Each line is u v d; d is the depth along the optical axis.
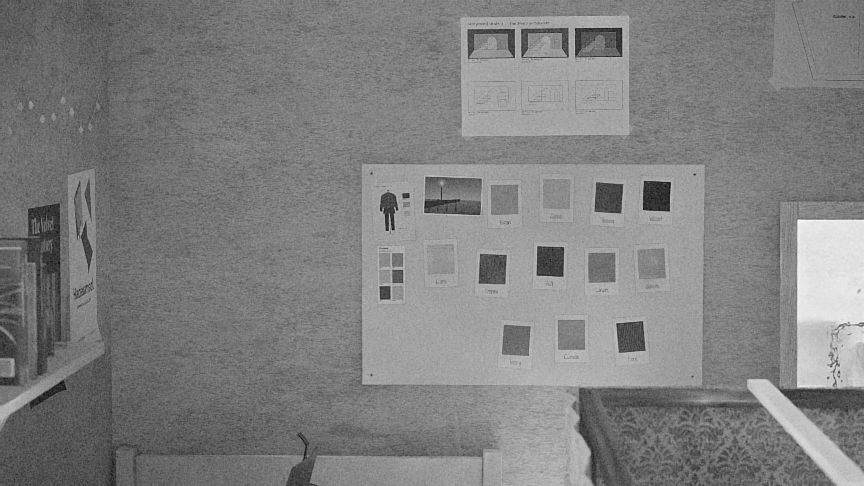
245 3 4.779
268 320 4.837
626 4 4.753
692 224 4.777
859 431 3.380
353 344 4.836
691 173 4.768
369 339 4.822
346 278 4.824
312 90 4.790
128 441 4.870
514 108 4.778
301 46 4.783
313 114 4.795
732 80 4.760
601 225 4.782
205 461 4.812
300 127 4.798
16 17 3.865
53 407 4.207
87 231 4.553
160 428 4.866
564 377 4.815
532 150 4.786
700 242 4.780
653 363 4.806
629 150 4.780
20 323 3.176
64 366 3.421
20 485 3.912
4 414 2.989
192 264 4.832
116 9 4.789
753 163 4.774
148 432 4.867
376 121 4.792
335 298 4.828
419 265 4.804
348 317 4.831
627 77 4.765
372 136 4.795
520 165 4.778
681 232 4.780
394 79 4.783
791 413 2.981
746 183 4.778
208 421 4.861
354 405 4.847
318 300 4.830
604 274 4.789
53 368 3.394
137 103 4.805
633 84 4.767
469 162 4.793
